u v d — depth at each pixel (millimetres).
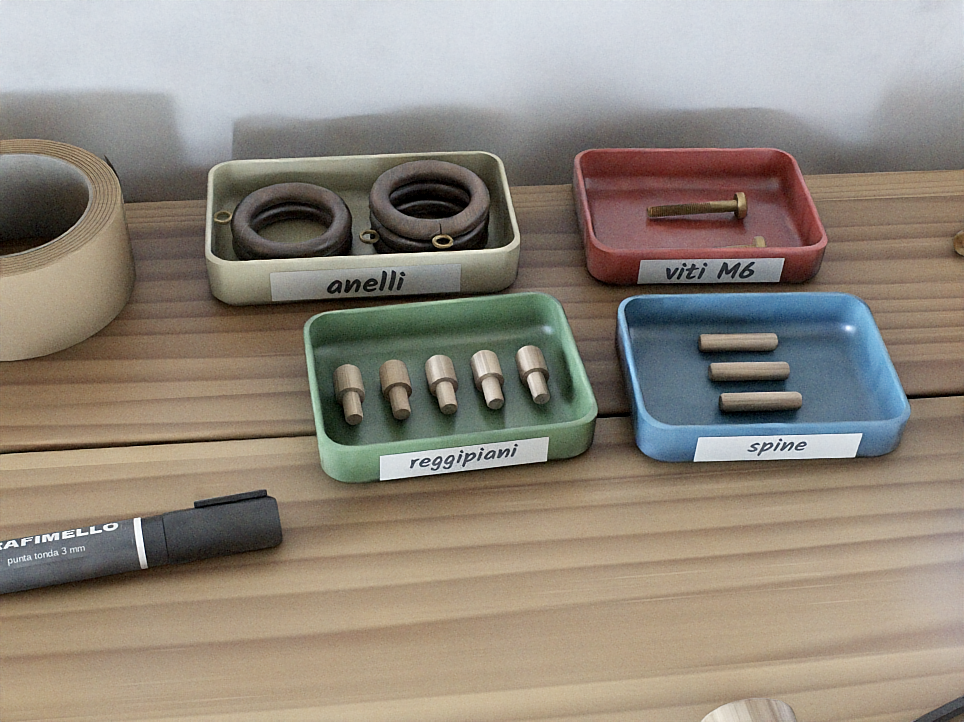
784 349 622
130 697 480
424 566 528
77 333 608
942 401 606
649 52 709
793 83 733
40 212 657
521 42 696
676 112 737
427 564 529
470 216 636
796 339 628
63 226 660
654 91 726
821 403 597
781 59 722
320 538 536
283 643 500
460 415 584
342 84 701
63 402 585
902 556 540
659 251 638
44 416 578
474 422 581
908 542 546
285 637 502
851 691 493
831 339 628
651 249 638
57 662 490
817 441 564
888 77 738
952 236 694
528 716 481
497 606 516
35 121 693
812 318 628
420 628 507
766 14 702
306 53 686
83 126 699
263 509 520
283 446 571
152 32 667
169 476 557
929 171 736
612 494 559
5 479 552
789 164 700
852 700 491
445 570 527
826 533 548
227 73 688
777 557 538
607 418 591
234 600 513
